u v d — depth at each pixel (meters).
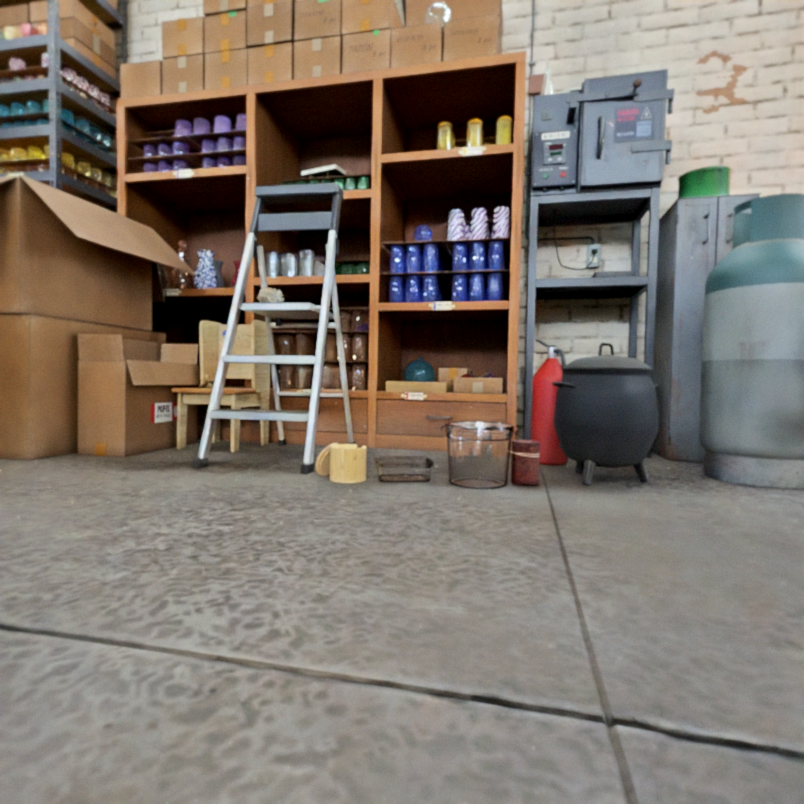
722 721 0.512
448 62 2.365
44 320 1.993
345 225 2.985
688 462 2.236
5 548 0.973
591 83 2.332
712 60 2.649
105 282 2.293
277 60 2.559
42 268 2.008
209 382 2.528
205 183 2.813
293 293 2.962
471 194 2.888
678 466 2.118
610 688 0.561
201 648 0.625
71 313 2.133
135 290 2.462
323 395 2.376
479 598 0.782
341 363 2.297
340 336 2.255
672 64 2.691
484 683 0.563
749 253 1.754
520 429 2.907
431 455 2.279
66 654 0.609
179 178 2.707
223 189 2.895
